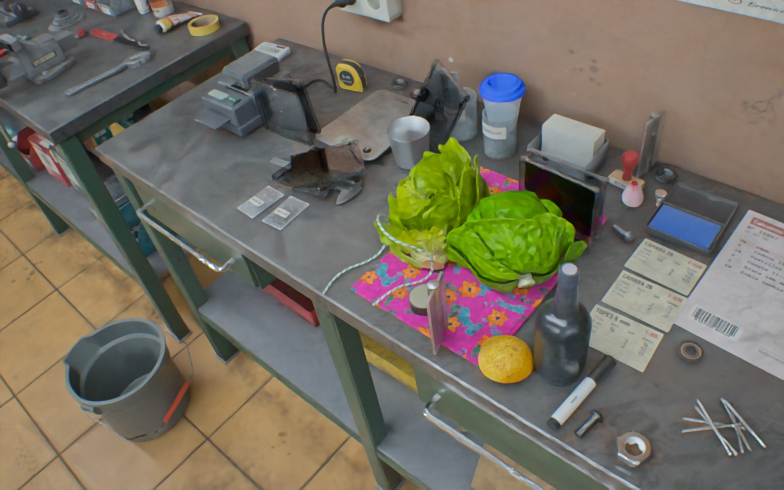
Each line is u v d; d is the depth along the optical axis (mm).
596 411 763
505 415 811
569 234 869
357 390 1224
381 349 1593
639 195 1023
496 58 1246
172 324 1990
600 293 922
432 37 1328
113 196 2109
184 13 1856
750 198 1029
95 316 2181
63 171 2233
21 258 2468
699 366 811
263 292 1792
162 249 1597
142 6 1884
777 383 777
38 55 1617
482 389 828
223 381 1916
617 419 772
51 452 1790
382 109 1329
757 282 898
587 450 748
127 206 1967
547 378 812
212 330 1856
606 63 1084
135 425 1715
